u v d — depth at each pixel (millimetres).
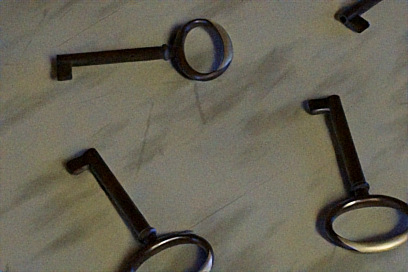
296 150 411
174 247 384
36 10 463
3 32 455
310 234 387
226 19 457
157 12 461
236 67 439
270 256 381
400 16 457
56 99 430
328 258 380
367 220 390
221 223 390
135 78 437
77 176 405
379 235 386
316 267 378
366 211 393
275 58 442
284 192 399
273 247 383
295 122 420
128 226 390
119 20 458
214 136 416
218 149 412
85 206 396
